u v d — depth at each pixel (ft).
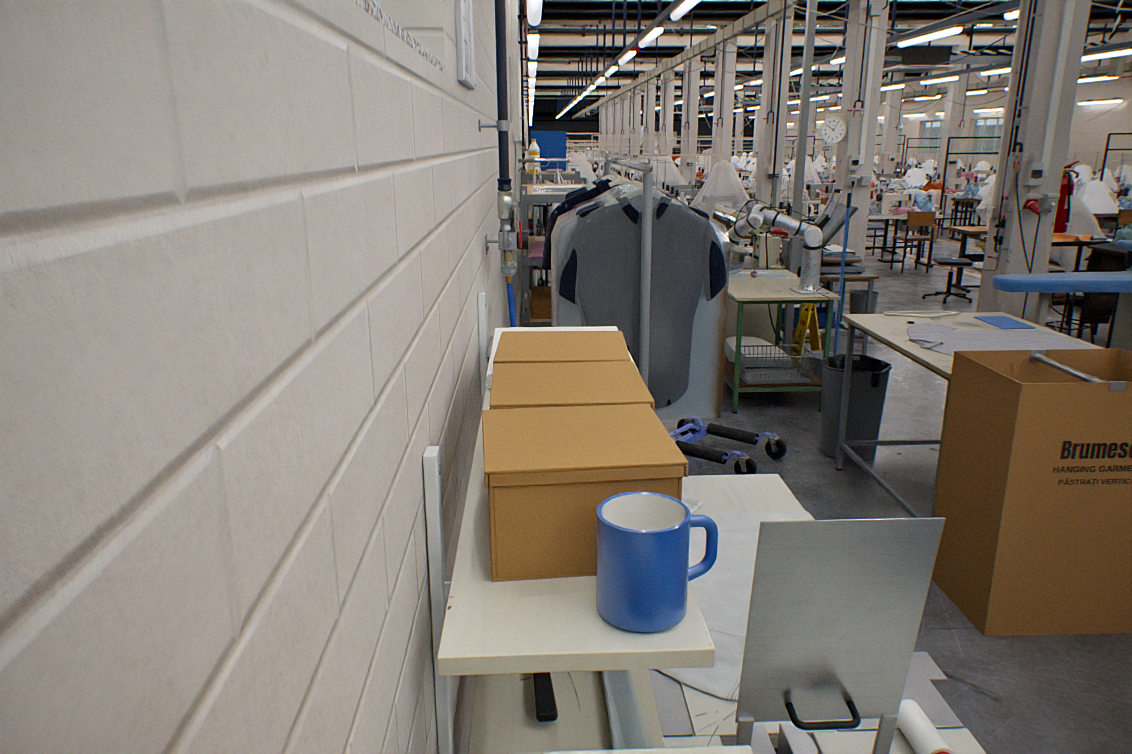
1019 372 11.013
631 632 2.280
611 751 1.838
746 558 6.139
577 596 2.460
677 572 2.247
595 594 2.470
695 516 2.372
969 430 10.556
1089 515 9.927
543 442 2.651
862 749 4.247
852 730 4.395
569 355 3.727
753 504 7.085
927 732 4.145
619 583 2.242
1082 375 10.018
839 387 15.570
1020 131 20.740
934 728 4.188
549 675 3.412
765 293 18.327
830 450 16.068
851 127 31.787
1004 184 20.994
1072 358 10.995
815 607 3.286
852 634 3.358
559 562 2.547
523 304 14.160
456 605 2.414
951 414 11.000
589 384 3.282
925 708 4.553
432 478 2.516
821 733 4.359
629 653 2.198
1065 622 10.321
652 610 2.242
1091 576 10.158
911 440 15.392
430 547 2.578
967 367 10.580
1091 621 10.334
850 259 22.438
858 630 3.350
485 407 4.206
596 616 2.356
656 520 2.428
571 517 2.510
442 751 2.786
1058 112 20.425
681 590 2.280
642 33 34.703
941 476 11.297
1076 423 9.591
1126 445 9.696
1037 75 20.160
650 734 3.168
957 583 10.927
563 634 2.271
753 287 19.080
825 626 3.333
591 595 2.465
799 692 3.487
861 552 3.176
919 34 34.200
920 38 34.056
